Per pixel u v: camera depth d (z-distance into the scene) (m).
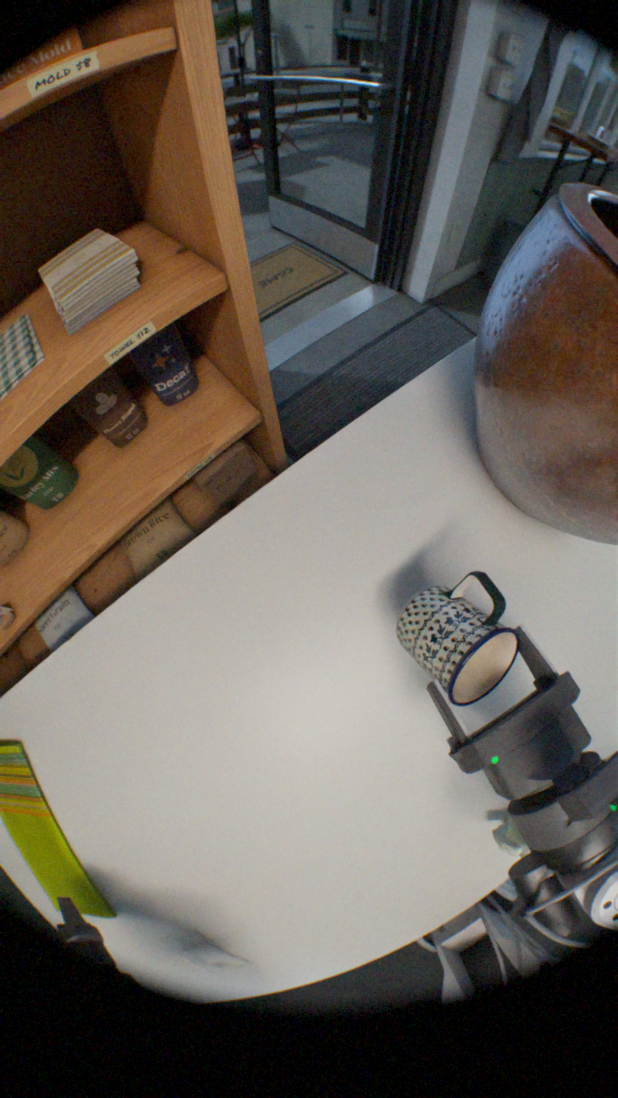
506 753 0.185
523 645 0.251
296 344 1.449
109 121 0.263
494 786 0.191
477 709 0.358
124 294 0.373
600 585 0.409
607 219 0.241
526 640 0.248
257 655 0.384
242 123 2.547
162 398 0.705
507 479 0.368
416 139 0.838
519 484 0.338
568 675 0.215
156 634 0.388
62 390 0.335
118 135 0.283
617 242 0.141
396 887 0.261
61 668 0.361
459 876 0.261
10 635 0.540
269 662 0.382
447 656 0.246
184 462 0.687
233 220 0.323
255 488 1.073
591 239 0.156
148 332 0.375
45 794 0.281
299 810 0.313
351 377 1.387
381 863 0.280
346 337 1.472
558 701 0.198
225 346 0.606
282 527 0.439
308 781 0.328
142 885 0.241
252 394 0.682
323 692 0.370
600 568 0.418
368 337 1.475
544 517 0.349
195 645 0.386
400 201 1.145
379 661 0.383
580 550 0.428
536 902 0.101
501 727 0.199
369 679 0.376
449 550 0.430
